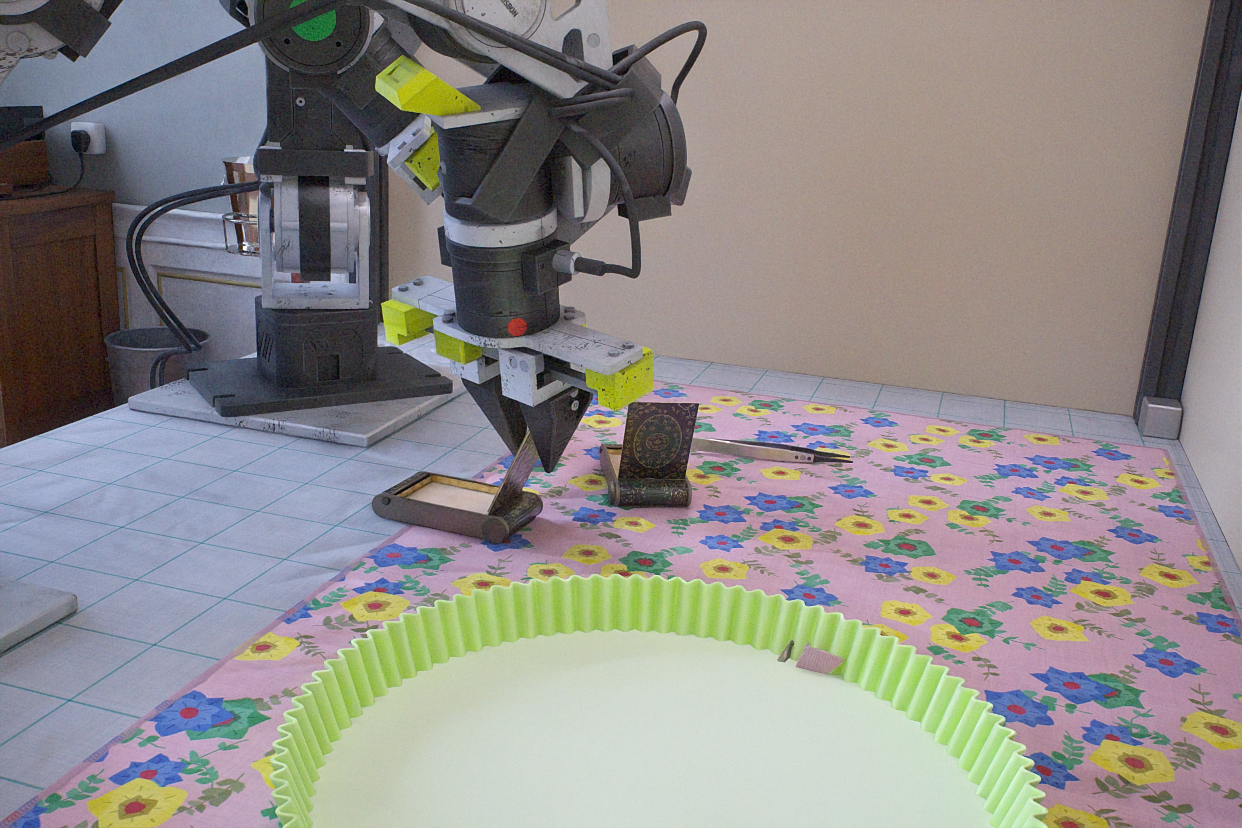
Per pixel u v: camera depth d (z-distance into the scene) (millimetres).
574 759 464
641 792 445
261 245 864
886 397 1026
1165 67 934
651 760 466
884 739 490
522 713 494
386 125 687
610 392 580
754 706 509
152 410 869
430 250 1174
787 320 1080
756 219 1065
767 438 891
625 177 543
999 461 867
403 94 528
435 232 1167
